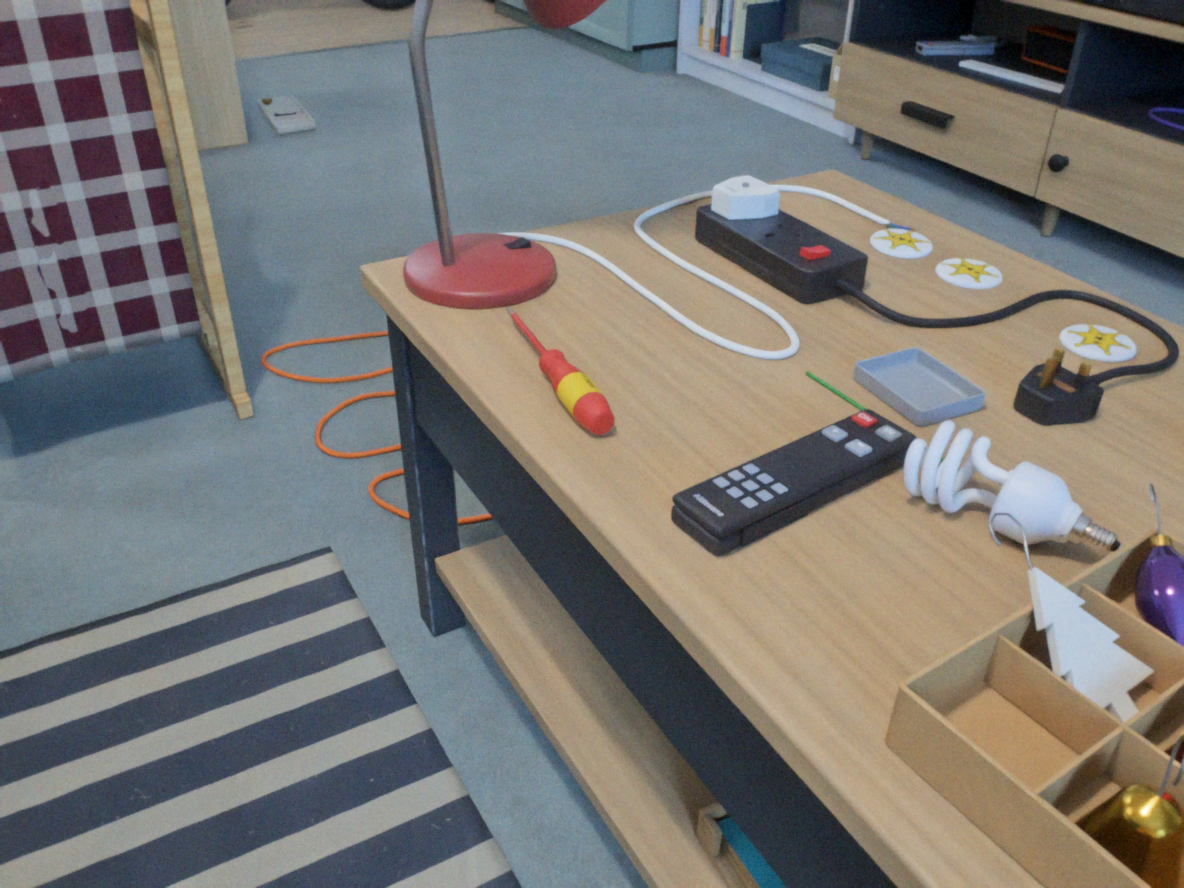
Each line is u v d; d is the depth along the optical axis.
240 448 1.409
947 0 2.394
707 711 0.585
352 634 1.110
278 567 1.201
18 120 1.141
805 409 0.708
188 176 1.287
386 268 0.898
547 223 2.097
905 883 0.422
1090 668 0.473
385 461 1.386
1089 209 1.892
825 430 0.643
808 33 2.960
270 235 2.038
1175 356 0.763
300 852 0.887
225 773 0.956
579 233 0.967
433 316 0.822
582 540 0.678
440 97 2.877
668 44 3.103
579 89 2.956
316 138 2.561
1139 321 0.818
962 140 2.106
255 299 1.796
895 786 0.448
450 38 3.495
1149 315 0.836
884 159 2.459
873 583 0.559
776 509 0.585
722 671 0.513
